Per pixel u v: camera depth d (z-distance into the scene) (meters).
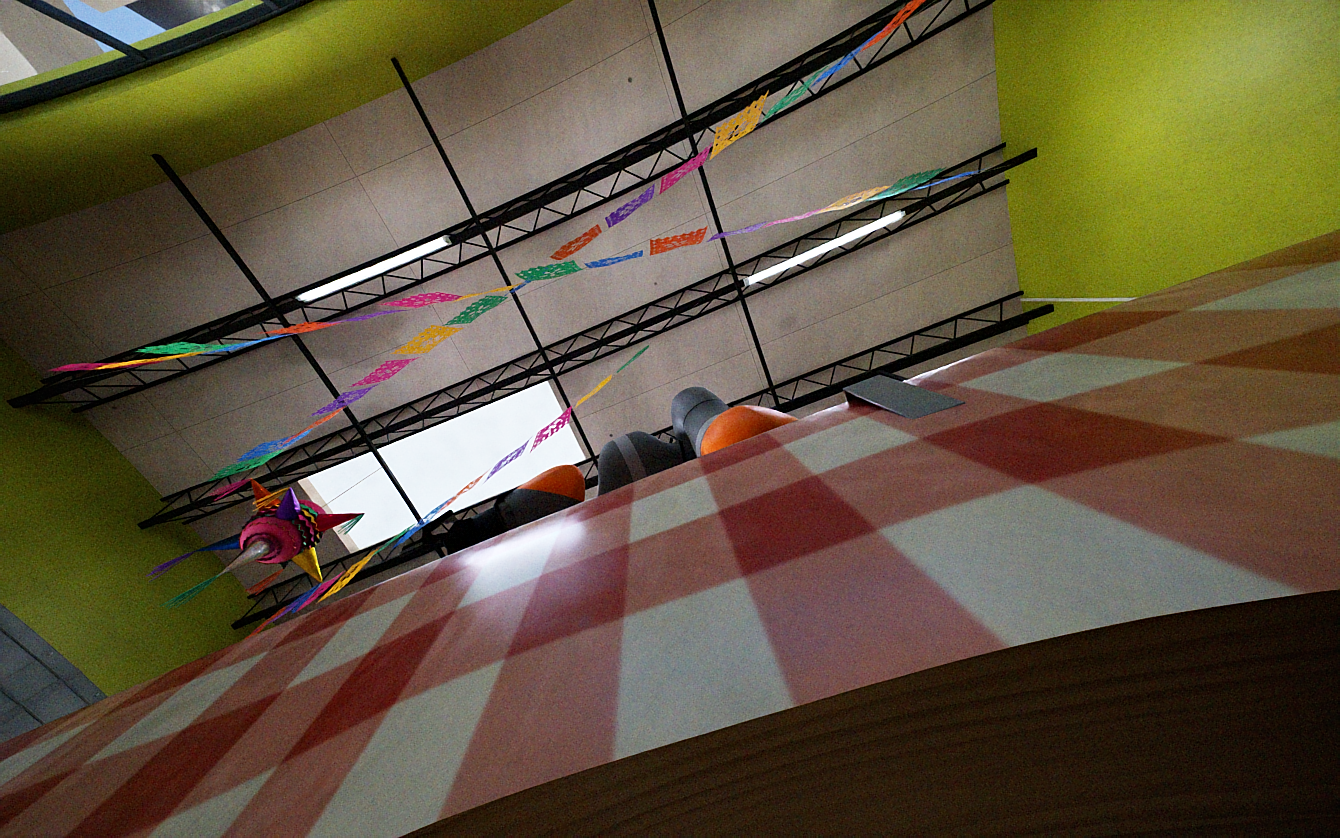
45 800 0.168
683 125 3.291
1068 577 0.080
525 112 3.259
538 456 4.125
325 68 2.834
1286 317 0.143
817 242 3.530
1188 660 0.219
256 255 3.518
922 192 3.450
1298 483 0.087
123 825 0.143
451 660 0.132
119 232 3.480
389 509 4.252
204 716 0.177
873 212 3.479
